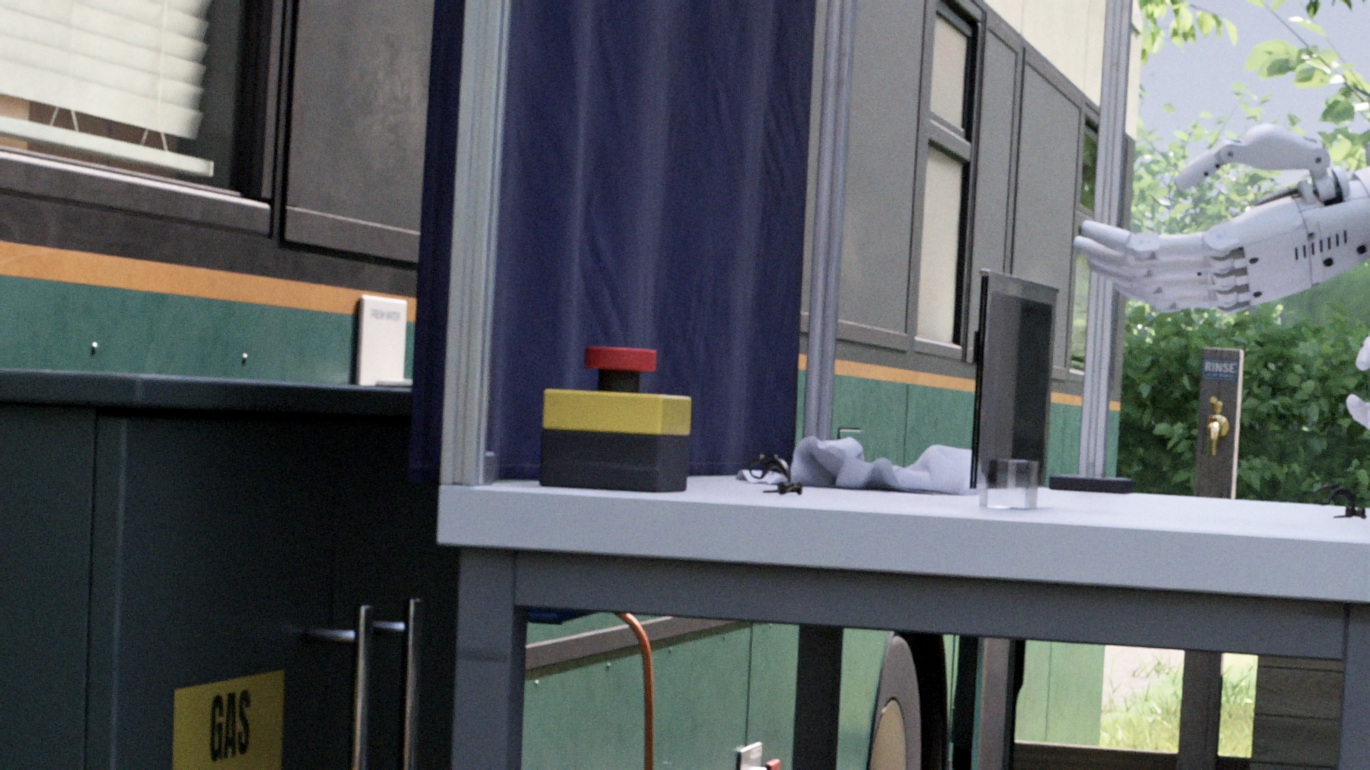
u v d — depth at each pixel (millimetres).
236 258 2764
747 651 4936
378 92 3085
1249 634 1667
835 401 5471
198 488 1756
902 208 5951
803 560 1682
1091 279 2533
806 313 5166
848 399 5584
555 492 1695
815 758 2606
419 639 2030
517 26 1810
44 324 2386
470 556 1714
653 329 2211
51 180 2378
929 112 6175
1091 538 1662
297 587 1924
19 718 1672
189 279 2663
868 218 5632
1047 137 7813
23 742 1673
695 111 2246
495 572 1713
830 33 2569
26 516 1661
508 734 1724
